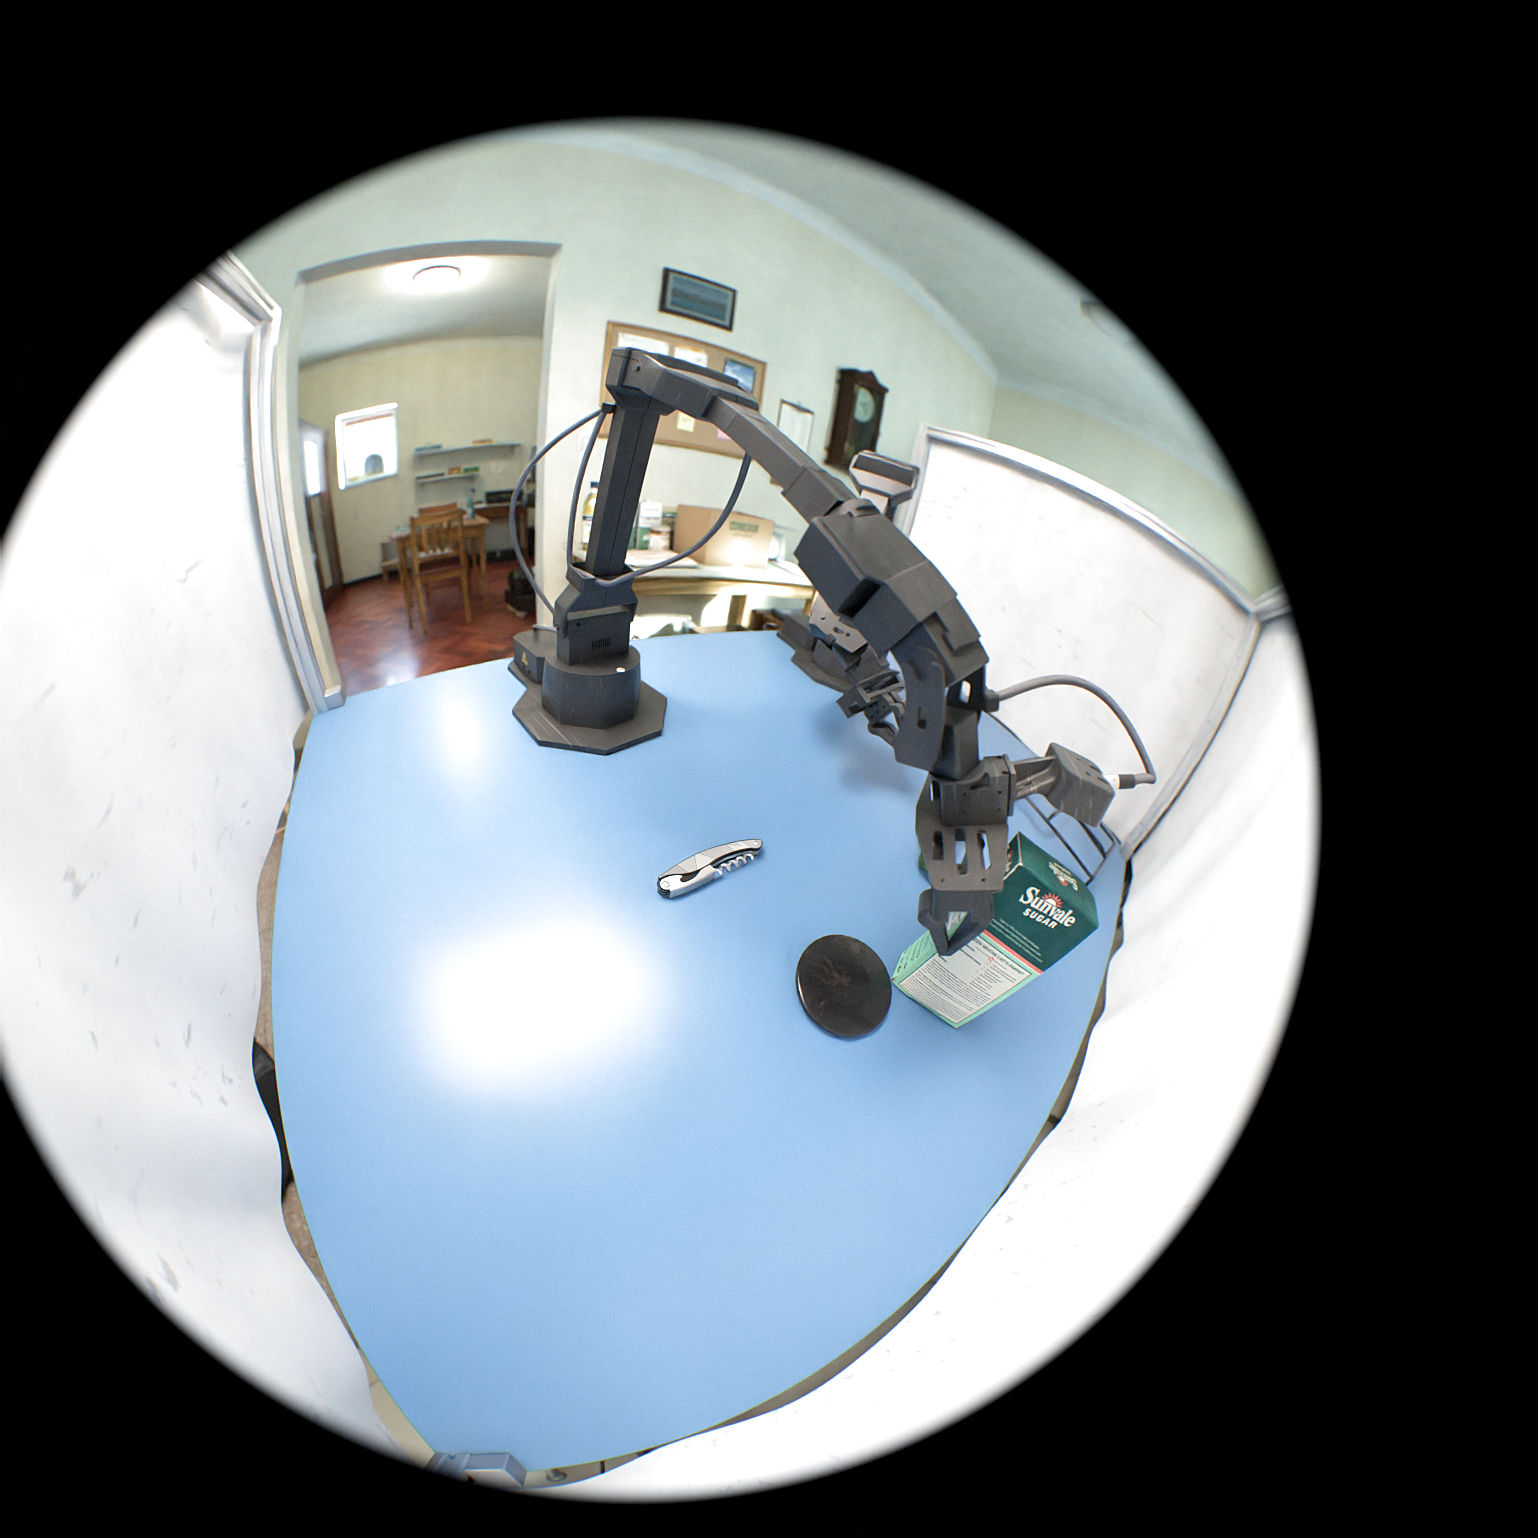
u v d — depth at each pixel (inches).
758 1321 4.63
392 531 143.33
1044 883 6.90
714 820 17.25
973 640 6.56
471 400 114.38
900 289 25.58
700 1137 8.83
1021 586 23.04
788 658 30.70
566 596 17.00
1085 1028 9.49
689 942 13.22
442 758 18.74
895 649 7.70
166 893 6.17
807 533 7.24
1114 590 14.44
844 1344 3.45
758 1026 11.23
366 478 123.02
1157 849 13.82
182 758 8.27
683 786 18.59
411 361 87.95
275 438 9.71
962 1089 9.06
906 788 20.21
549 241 17.89
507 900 13.76
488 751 19.32
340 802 16.14
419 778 17.64
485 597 111.58
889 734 17.98
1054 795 6.25
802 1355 3.46
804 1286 5.30
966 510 24.75
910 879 15.63
